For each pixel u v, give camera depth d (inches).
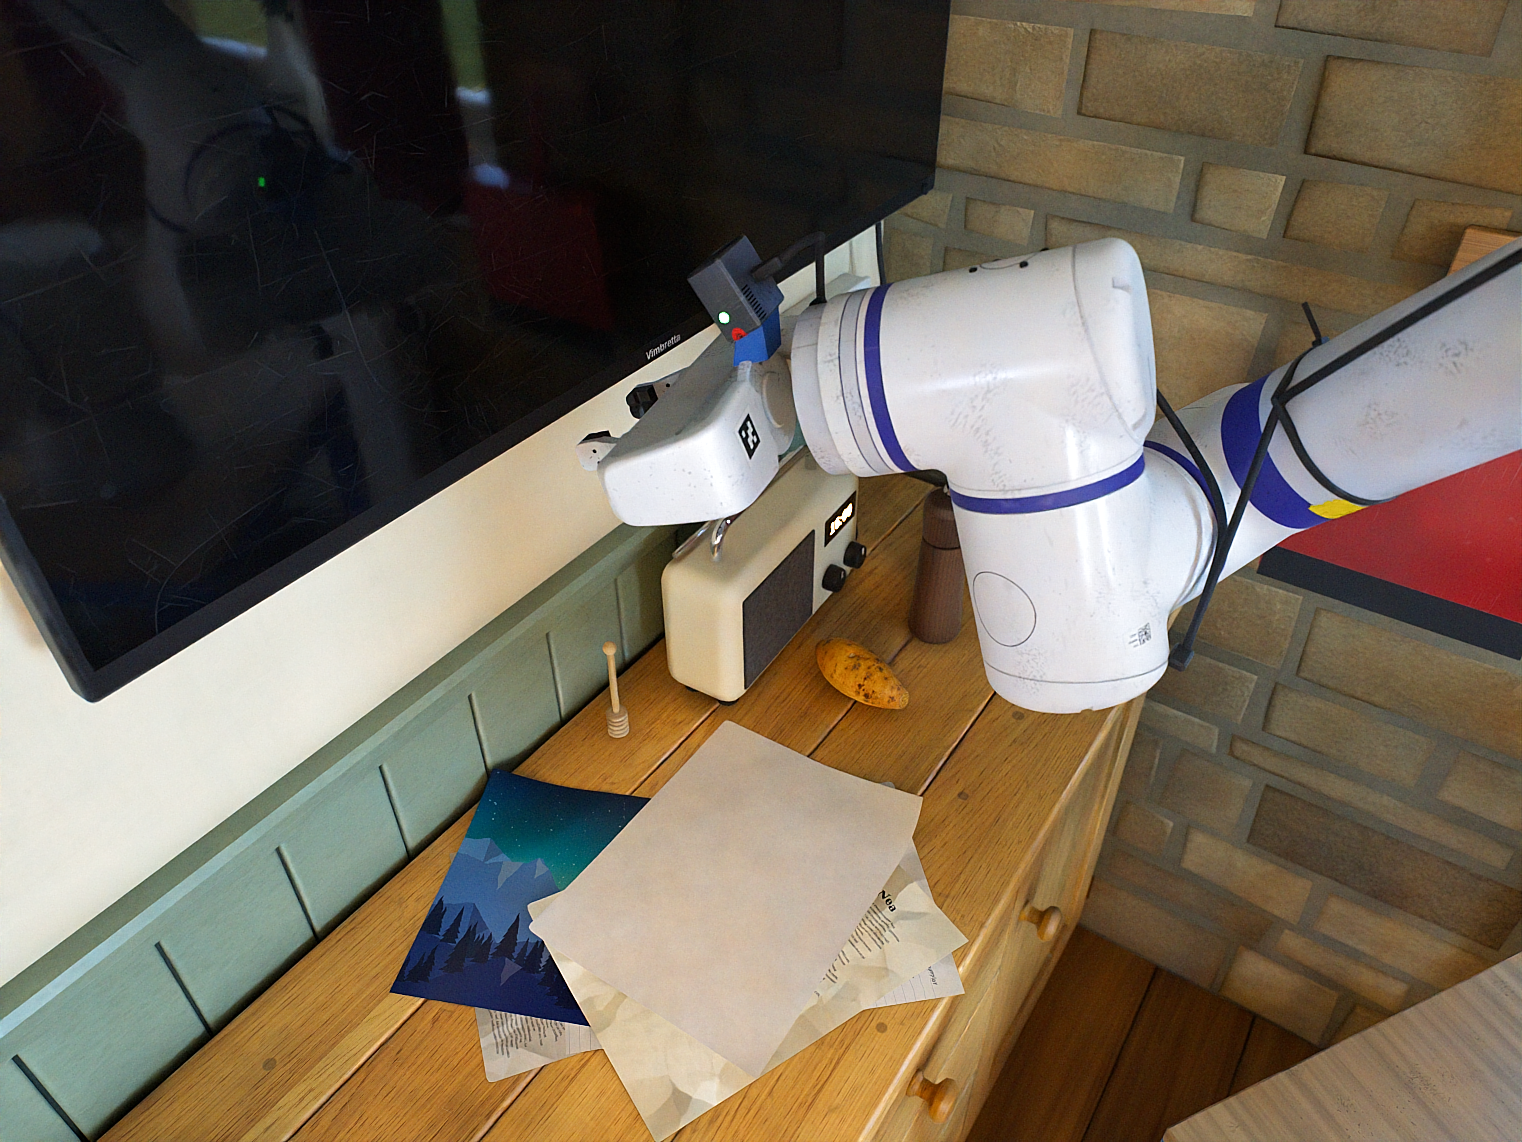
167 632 23.07
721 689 40.25
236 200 21.04
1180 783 56.92
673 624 39.58
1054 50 41.67
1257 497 22.72
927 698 41.80
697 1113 29.32
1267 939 59.23
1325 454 21.08
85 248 19.06
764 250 37.20
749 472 22.17
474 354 27.65
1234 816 56.02
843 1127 29.04
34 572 20.29
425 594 33.23
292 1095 29.82
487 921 34.07
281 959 33.09
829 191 39.44
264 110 20.88
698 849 36.10
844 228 41.34
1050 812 37.39
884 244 50.45
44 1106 27.70
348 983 32.47
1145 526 21.67
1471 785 47.60
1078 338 19.39
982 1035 45.94
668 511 22.04
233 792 29.65
